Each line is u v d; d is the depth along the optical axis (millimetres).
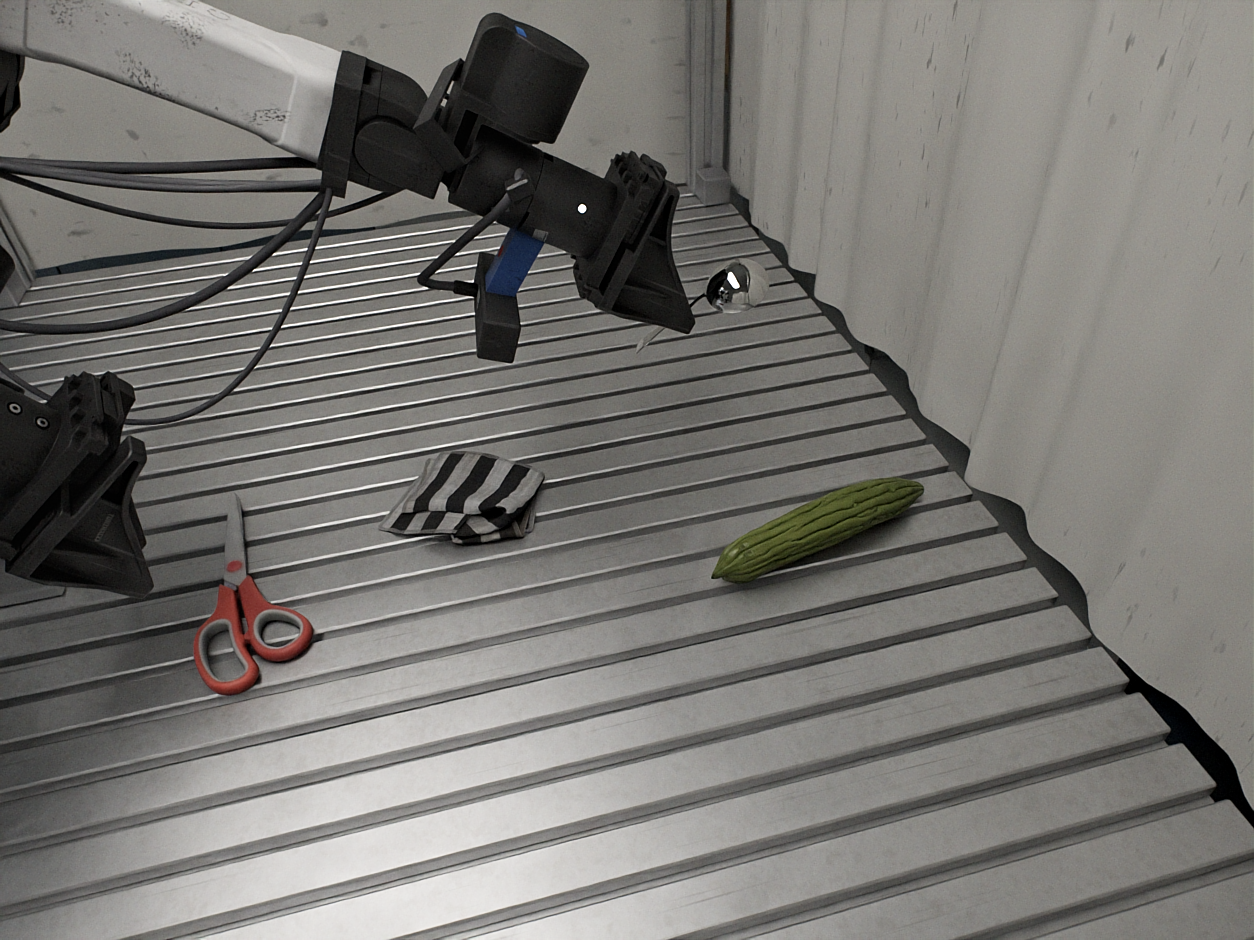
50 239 1068
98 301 1012
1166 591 525
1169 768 513
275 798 522
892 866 476
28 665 607
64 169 505
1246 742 502
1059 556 639
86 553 516
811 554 641
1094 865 472
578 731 549
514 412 820
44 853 502
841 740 536
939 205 718
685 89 1117
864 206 815
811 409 807
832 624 605
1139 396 535
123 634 627
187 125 1016
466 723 557
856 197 843
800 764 526
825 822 497
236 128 1041
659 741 542
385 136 531
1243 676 494
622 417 807
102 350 927
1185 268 483
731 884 472
